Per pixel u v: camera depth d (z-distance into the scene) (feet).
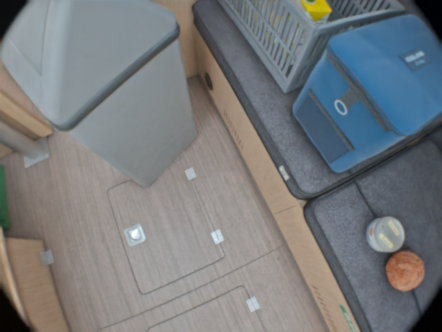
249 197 3.329
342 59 1.264
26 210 3.169
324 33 1.496
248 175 3.437
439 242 1.697
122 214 3.206
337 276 1.842
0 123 2.584
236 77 2.295
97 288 2.870
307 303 2.876
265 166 2.621
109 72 1.439
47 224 3.117
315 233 1.945
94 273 2.932
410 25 1.399
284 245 3.121
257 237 3.149
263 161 2.616
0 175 3.220
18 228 3.073
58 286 2.846
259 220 3.225
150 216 3.208
